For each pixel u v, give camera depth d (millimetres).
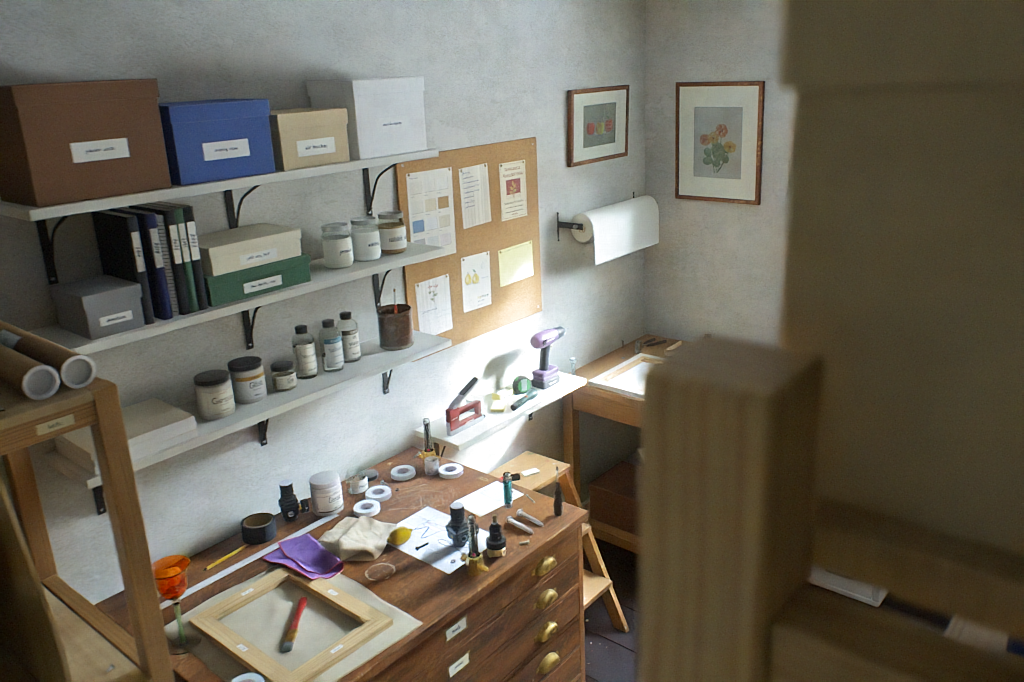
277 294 2175
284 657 1915
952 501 271
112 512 1553
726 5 3436
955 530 273
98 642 1758
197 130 1957
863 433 284
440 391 3049
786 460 254
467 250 3021
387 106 2379
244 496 2470
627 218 3543
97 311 1848
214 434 2098
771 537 254
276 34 2309
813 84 261
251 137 2065
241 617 2060
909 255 260
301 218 2468
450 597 2104
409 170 2746
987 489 263
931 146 248
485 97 2985
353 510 2533
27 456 1914
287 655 1921
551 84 3257
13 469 1895
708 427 251
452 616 2063
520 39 3078
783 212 3503
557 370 3324
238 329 2365
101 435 1494
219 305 2082
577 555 2495
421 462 2818
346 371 2466
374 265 2426
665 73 3688
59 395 1456
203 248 2045
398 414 2904
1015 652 737
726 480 252
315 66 2422
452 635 2097
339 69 2487
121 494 1539
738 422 244
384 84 2353
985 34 229
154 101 1870
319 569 2233
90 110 1767
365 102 2316
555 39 3232
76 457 1944
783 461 252
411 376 2923
